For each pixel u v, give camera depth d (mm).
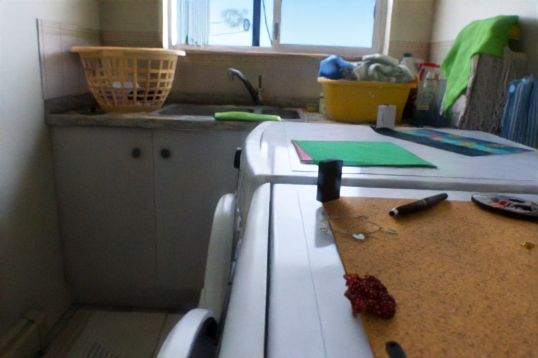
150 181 1809
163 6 2194
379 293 333
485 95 1344
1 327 1469
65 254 1907
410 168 785
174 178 1804
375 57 1782
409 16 2181
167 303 2030
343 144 969
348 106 1786
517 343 285
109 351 1700
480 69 1340
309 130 1193
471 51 1473
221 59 2248
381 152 895
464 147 1018
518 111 1194
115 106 1883
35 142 1660
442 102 1711
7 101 1463
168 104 2255
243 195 772
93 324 1870
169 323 1904
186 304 2030
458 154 937
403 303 333
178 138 1758
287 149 921
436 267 397
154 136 1758
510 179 734
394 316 315
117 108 1887
